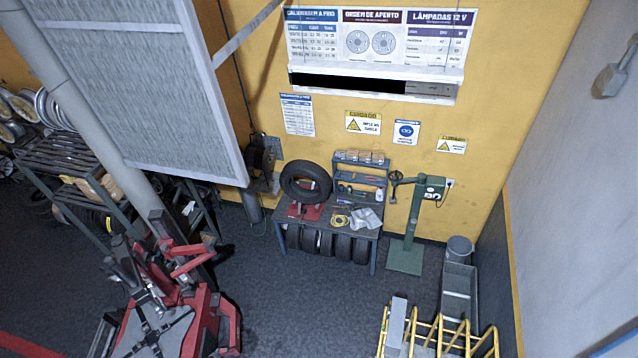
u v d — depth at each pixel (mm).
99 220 4587
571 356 1669
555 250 2027
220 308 3845
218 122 1909
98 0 1565
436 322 2979
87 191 2937
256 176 4475
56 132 3036
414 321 2765
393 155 3501
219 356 3420
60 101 2112
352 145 3572
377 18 2563
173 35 1579
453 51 2569
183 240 3160
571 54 2251
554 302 1933
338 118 3370
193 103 1883
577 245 1789
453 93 2811
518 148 3002
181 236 3125
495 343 2597
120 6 1565
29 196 5026
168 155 2307
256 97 3494
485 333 2874
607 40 1820
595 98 1850
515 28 2336
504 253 2963
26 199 4968
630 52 1560
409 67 2228
